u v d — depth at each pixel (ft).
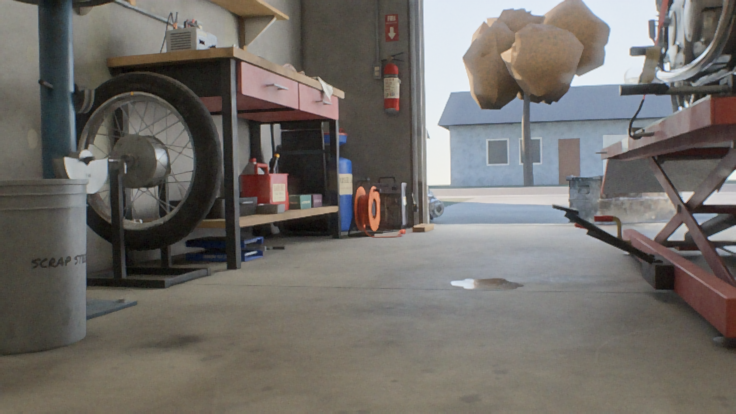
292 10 16.023
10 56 7.426
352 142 16.434
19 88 7.563
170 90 7.667
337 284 7.406
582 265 8.502
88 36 8.754
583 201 15.799
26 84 7.671
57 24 5.813
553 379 3.728
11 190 4.422
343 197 15.204
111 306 6.079
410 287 7.088
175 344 4.747
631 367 3.911
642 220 15.696
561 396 3.432
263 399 3.500
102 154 9.041
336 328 5.180
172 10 10.791
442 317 5.505
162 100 7.721
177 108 7.667
